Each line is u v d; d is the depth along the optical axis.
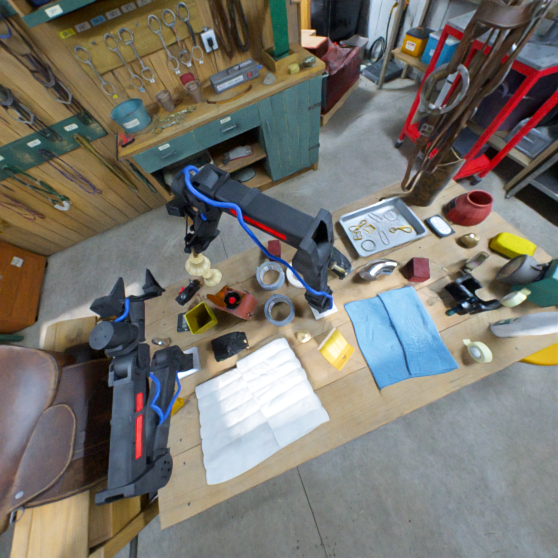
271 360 0.659
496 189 1.666
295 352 0.679
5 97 1.214
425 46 2.047
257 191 0.349
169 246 2.023
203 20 1.300
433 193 0.759
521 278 0.589
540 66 0.952
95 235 2.285
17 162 1.504
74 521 0.552
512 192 1.570
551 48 0.990
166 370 0.575
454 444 1.080
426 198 0.784
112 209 2.105
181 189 0.423
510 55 0.290
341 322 0.693
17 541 0.510
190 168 0.421
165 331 0.792
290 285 0.783
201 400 0.656
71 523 0.548
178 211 0.472
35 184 1.676
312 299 0.594
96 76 1.321
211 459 0.585
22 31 1.092
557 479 0.969
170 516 0.557
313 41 2.051
